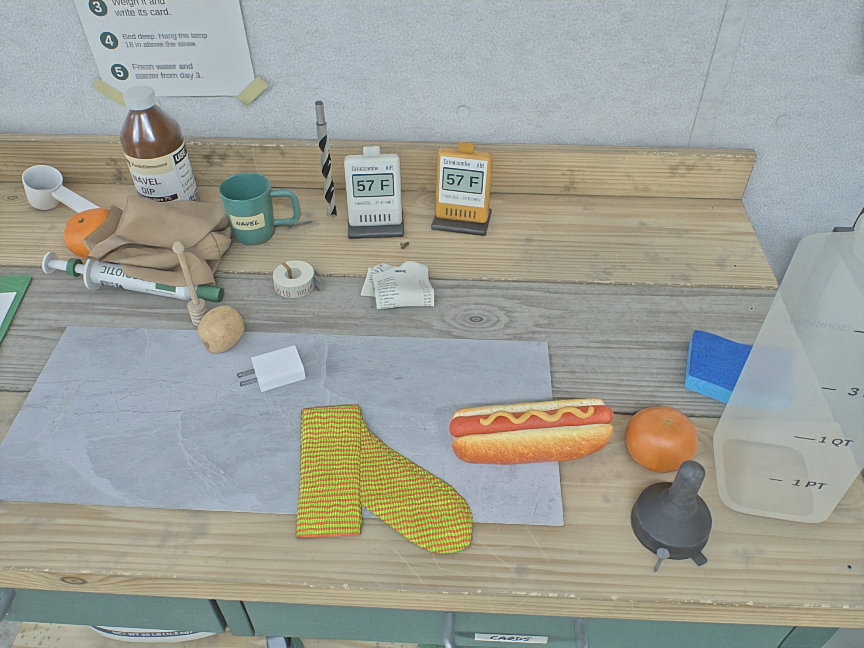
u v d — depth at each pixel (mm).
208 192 1006
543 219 958
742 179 963
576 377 762
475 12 855
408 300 828
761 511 647
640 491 663
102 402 737
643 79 902
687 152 943
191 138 975
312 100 945
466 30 871
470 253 908
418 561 616
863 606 585
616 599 592
